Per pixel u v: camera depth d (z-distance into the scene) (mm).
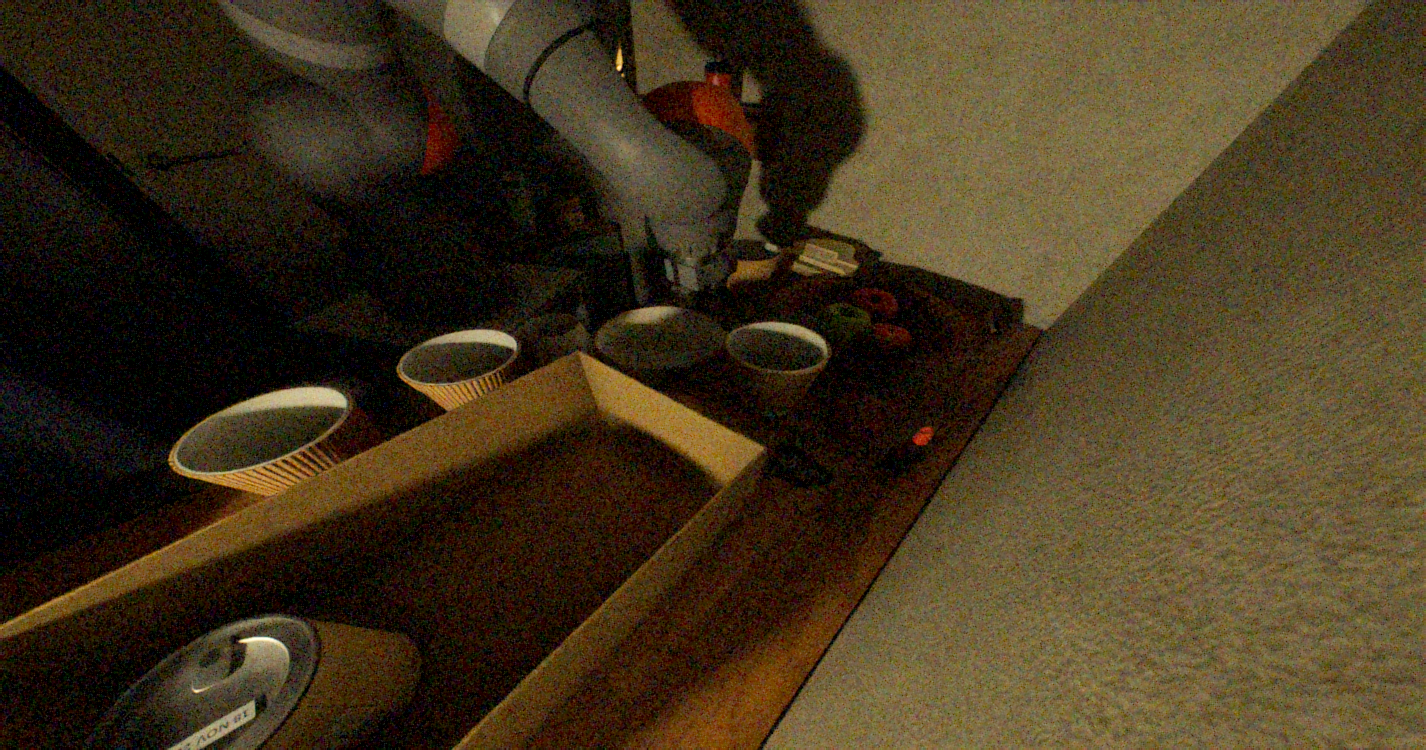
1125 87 428
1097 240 518
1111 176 475
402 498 303
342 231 1515
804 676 260
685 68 742
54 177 1158
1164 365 148
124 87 951
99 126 918
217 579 236
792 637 277
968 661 114
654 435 382
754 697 250
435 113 561
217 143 1130
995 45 470
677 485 371
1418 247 83
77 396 1075
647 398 333
